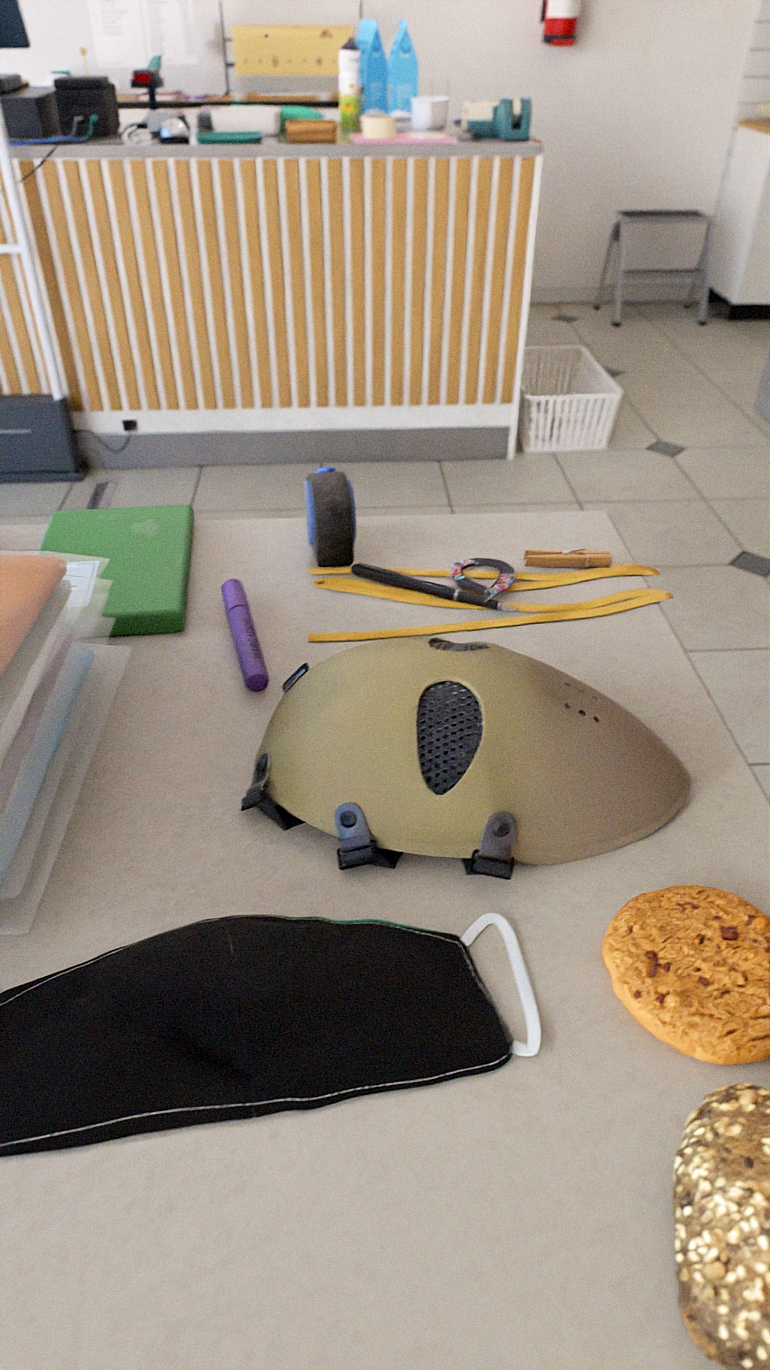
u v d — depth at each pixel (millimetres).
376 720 492
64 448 2791
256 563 754
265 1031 388
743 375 3681
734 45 3935
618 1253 339
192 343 2720
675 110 4074
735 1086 373
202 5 3746
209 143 2422
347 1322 321
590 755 495
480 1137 374
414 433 2930
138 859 494
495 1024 412
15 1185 358
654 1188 358
